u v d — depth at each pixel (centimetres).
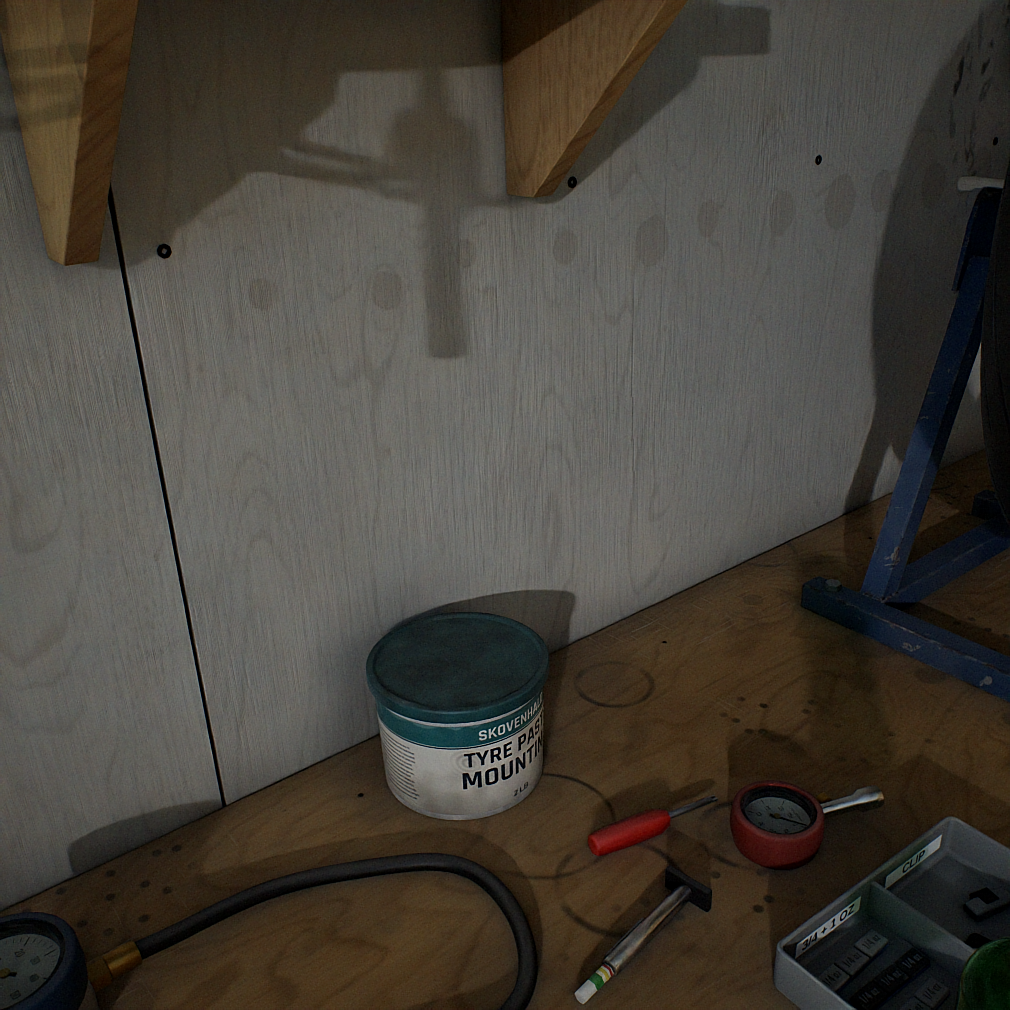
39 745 61.6
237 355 61.9
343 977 57.7
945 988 54.5
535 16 63.2
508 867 65.1
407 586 76.0
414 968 58.1
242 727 70.6
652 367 85.3
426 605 77.8
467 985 56.9
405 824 69.1
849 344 102.5
